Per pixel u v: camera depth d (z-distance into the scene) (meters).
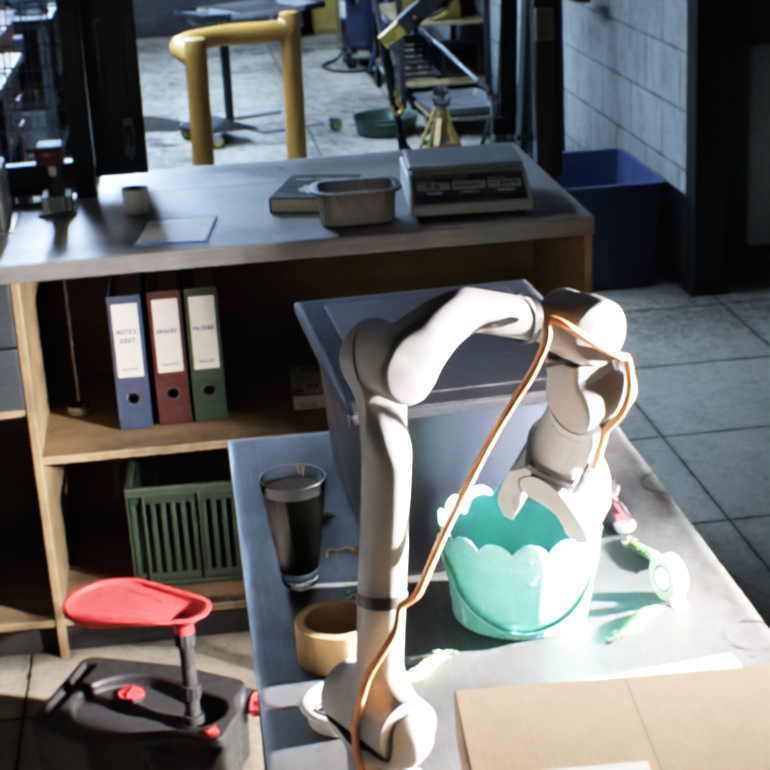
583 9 7.327
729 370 5.278
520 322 1.487
